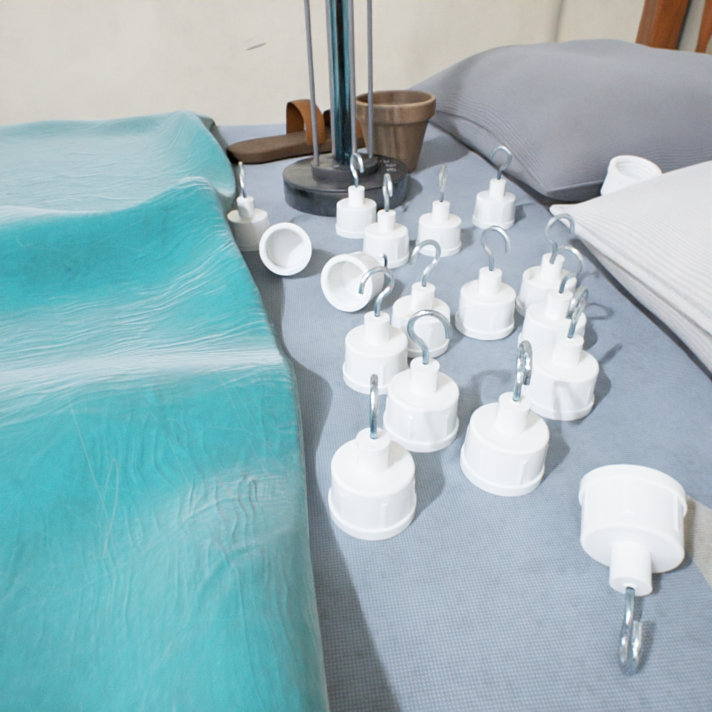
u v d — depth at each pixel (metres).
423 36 1.662
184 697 0.197
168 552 0.255
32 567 0.274
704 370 0.418
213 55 1.627
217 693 0.189
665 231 0.408
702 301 0.360
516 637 0.249
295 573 0.239
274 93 1.701
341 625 0.255
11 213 0.501
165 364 0.366
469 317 0.451
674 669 0.241
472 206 0.706
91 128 1.034
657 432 0.364
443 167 0.553
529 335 0.426
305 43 1.637
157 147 0.918
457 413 0.378
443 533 0.296
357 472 0.290
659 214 0.421
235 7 1.568
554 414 0.372
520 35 1.690
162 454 0.313
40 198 0.731
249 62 1.647
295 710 0.181
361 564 0.281
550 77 0.696
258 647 0.197
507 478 0.312
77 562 0.275
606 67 0.695
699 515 0.310
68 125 1.044
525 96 0.691
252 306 0.461
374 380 0.264
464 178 0.797
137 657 0.223
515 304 0.498
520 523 0.301
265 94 1.699
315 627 0.225
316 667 0.205
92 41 1.574
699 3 1.113
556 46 0.915
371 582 0.273
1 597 0.263
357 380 0.394
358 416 0.375
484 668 0.238
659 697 0.232
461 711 0.223
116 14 1.546
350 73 0.631
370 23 0.644
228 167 0.791
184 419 0.325
